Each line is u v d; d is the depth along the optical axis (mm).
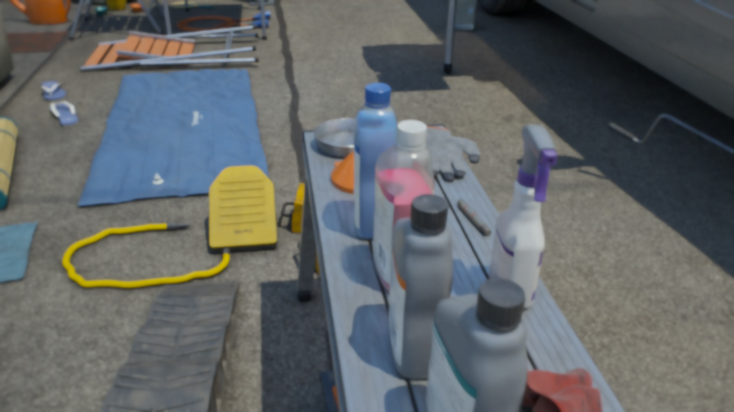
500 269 826
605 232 1916
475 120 2661
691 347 1486
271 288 1653
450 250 655
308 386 1361
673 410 1320
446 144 1259
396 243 691
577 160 2344
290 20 4047
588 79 3141
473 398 538
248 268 1728
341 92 2925
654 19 2381
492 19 4153
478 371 526
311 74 3139
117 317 1545
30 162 2258
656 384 1382
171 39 3476
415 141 754
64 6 3891
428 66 3278
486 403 537
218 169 2190
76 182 2135
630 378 1397
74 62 3242
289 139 2464
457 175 1159
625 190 2148
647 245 1858
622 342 1497
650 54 2460
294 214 1848
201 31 3768
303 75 3124
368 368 748
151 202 2027
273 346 1466
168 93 2825
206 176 2153
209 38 3661
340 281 893
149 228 1871
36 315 1546
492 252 873
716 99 2125
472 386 534
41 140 2420
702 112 2781
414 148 760
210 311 1504
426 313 680
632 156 2381
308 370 1402
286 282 1676
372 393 714
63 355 1430
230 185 1861
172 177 2127
